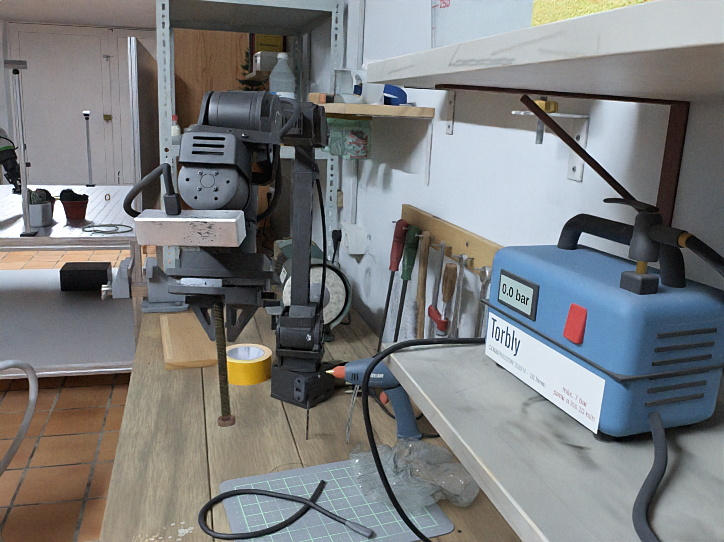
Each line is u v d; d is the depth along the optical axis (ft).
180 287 1.993
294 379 3.981
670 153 2.114
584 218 1.883
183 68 11.099
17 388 10.368
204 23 8.105
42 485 7.773
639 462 1.508
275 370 4.055
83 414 9.631
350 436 3.660
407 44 4.644
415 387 1.904
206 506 2.905
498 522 2.927
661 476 1.379
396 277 5.034
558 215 2.804
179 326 5.173
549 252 1.926
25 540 6.762
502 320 1.961
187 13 7.404
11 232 9.196
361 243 5.888
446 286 3.674
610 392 1.520
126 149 29.566
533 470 1.457
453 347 2.221
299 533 2.775
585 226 1.871
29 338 10.529
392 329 5.167
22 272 14.532
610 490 1.387
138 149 9.026
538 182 2.958
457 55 1.316
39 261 18.644
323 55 7.469
